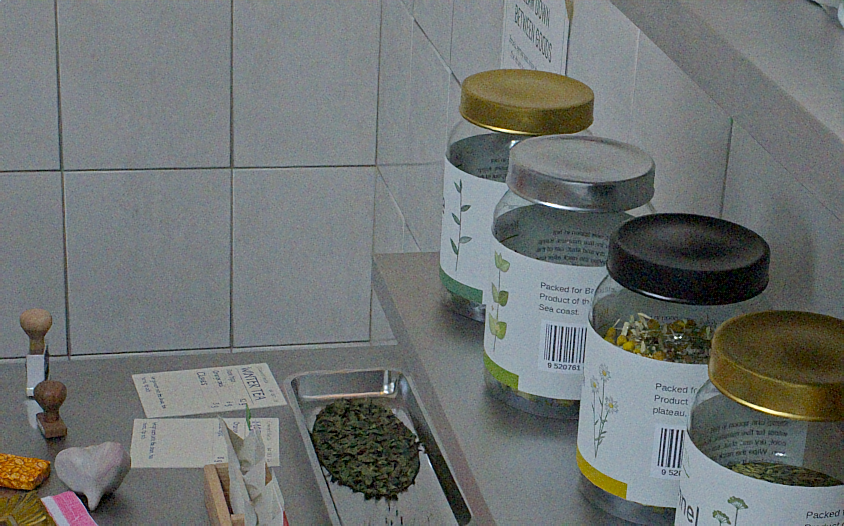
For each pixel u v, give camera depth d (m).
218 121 2.334
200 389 2.051
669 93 1.325
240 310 2.450
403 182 2.262
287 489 1.878
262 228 2.412
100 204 2.329
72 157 2.293
